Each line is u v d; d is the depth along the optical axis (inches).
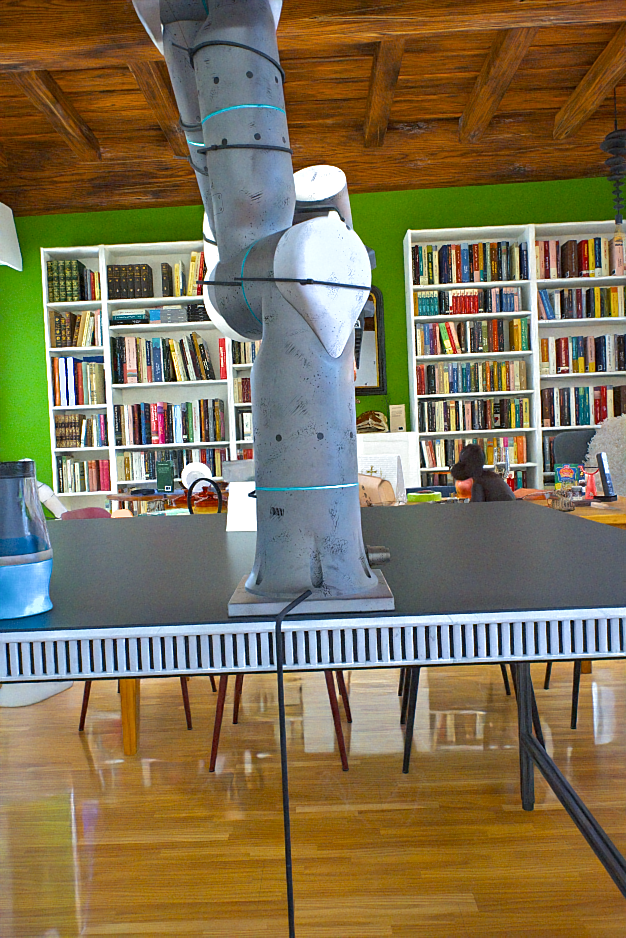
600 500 106.94
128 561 51.14
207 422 201.28
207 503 110.59
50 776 97.18
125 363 200.74
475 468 99.46
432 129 198.01
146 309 209.92
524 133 198.94
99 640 31.70
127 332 208.22
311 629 31.52
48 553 36.16
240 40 35.23
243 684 130.81
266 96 35.83
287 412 34.17
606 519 95.40
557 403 199.45
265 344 34.59
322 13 119.92
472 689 123.12
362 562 35.84
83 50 124.76
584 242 198.34
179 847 78.63
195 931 64.93
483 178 203.94
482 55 163.82
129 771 97.64
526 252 198.72
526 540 52.77
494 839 77.49
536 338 197.86
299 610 33.20
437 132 198.31
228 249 36.96
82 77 165.84
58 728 113.89
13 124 188.02
